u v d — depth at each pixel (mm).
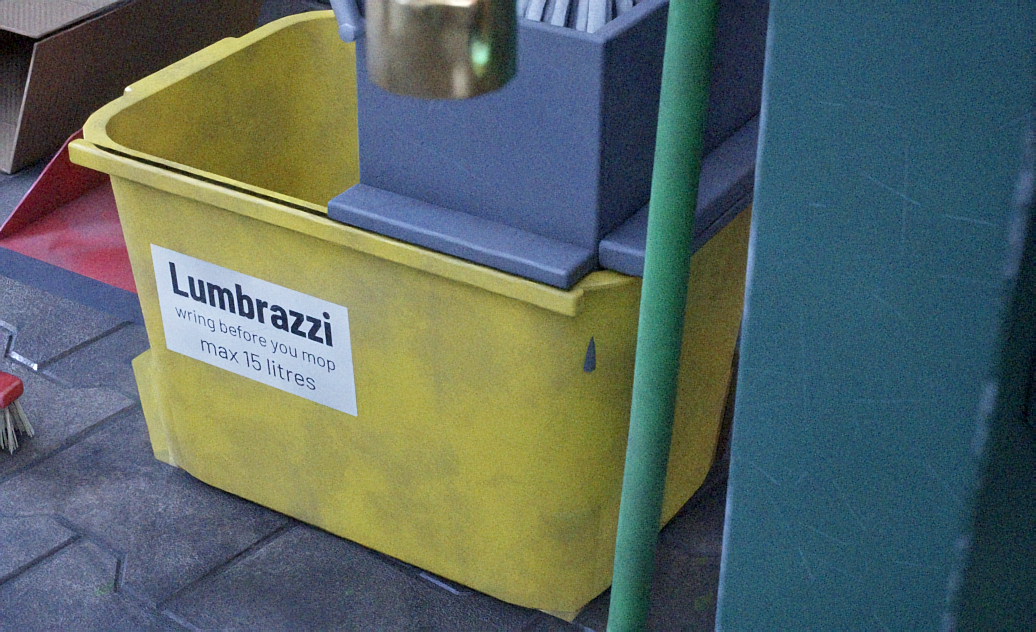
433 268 1074
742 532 632
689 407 1240
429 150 1079
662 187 649
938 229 534
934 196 530
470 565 1214
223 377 1252
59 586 1230
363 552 1265
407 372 1150
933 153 525
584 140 1017
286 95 1397
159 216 1202
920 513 579
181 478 1341
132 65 1836
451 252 1060
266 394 1236
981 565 590
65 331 1517
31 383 1449
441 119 1064
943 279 539
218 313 1219
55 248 1633
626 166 1050
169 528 1288
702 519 1302
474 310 1091
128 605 1213
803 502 609
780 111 554
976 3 498
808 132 550
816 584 620
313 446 1238
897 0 513
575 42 992
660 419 704
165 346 1270
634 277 1049
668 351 686
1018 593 634
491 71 350
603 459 1142
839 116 541
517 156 1047
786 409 598
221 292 1206
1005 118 506
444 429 1159
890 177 538
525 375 1097
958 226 529
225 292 1204
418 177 1092
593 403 1107
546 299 1039
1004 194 515
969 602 593
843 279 563
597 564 1198
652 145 1073
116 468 1351
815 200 558
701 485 1339
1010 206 516
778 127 556
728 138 1164
